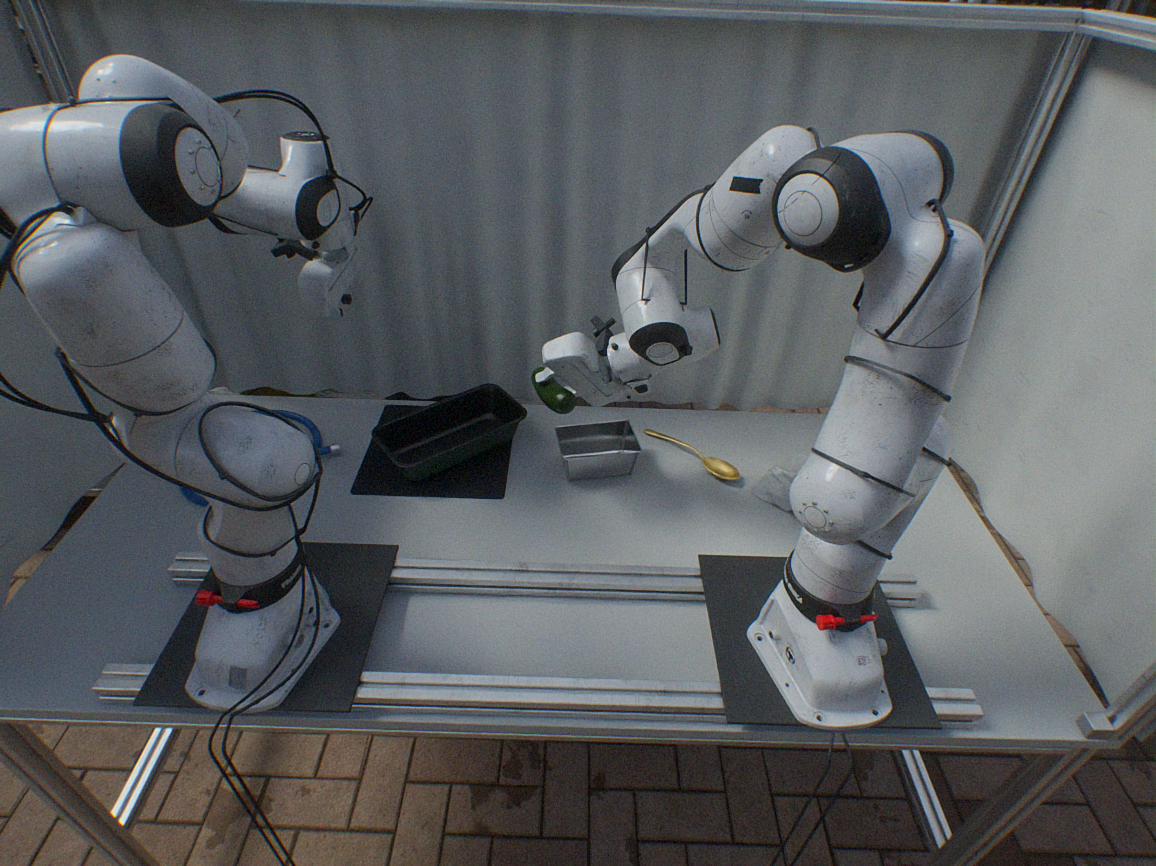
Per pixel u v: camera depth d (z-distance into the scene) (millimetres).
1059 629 1962
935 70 1108
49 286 551
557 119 1164
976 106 1143
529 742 1647
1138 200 960
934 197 670
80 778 1547
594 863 1439
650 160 1206
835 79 1114
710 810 1533
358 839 1463
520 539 1189
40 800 1504
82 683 944
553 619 1055
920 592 1071
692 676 983
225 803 1513
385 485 1285
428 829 1483
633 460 1300
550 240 1310
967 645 1039
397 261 1320
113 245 575
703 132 1168
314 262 1111
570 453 1372
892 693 920
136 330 602
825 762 1628
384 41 1087
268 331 1432
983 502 1290
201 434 725
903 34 1069
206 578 1043
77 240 558
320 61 1105
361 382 1523
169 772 1566
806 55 1094
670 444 1417
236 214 956
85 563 1116
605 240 1299
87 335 583
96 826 1198
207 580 1040
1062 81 1071
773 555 1176
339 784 1554
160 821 1480
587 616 1062
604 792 1557
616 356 1087
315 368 1499
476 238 1290
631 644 1023
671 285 1003
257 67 1121
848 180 594
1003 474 1228
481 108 1150
